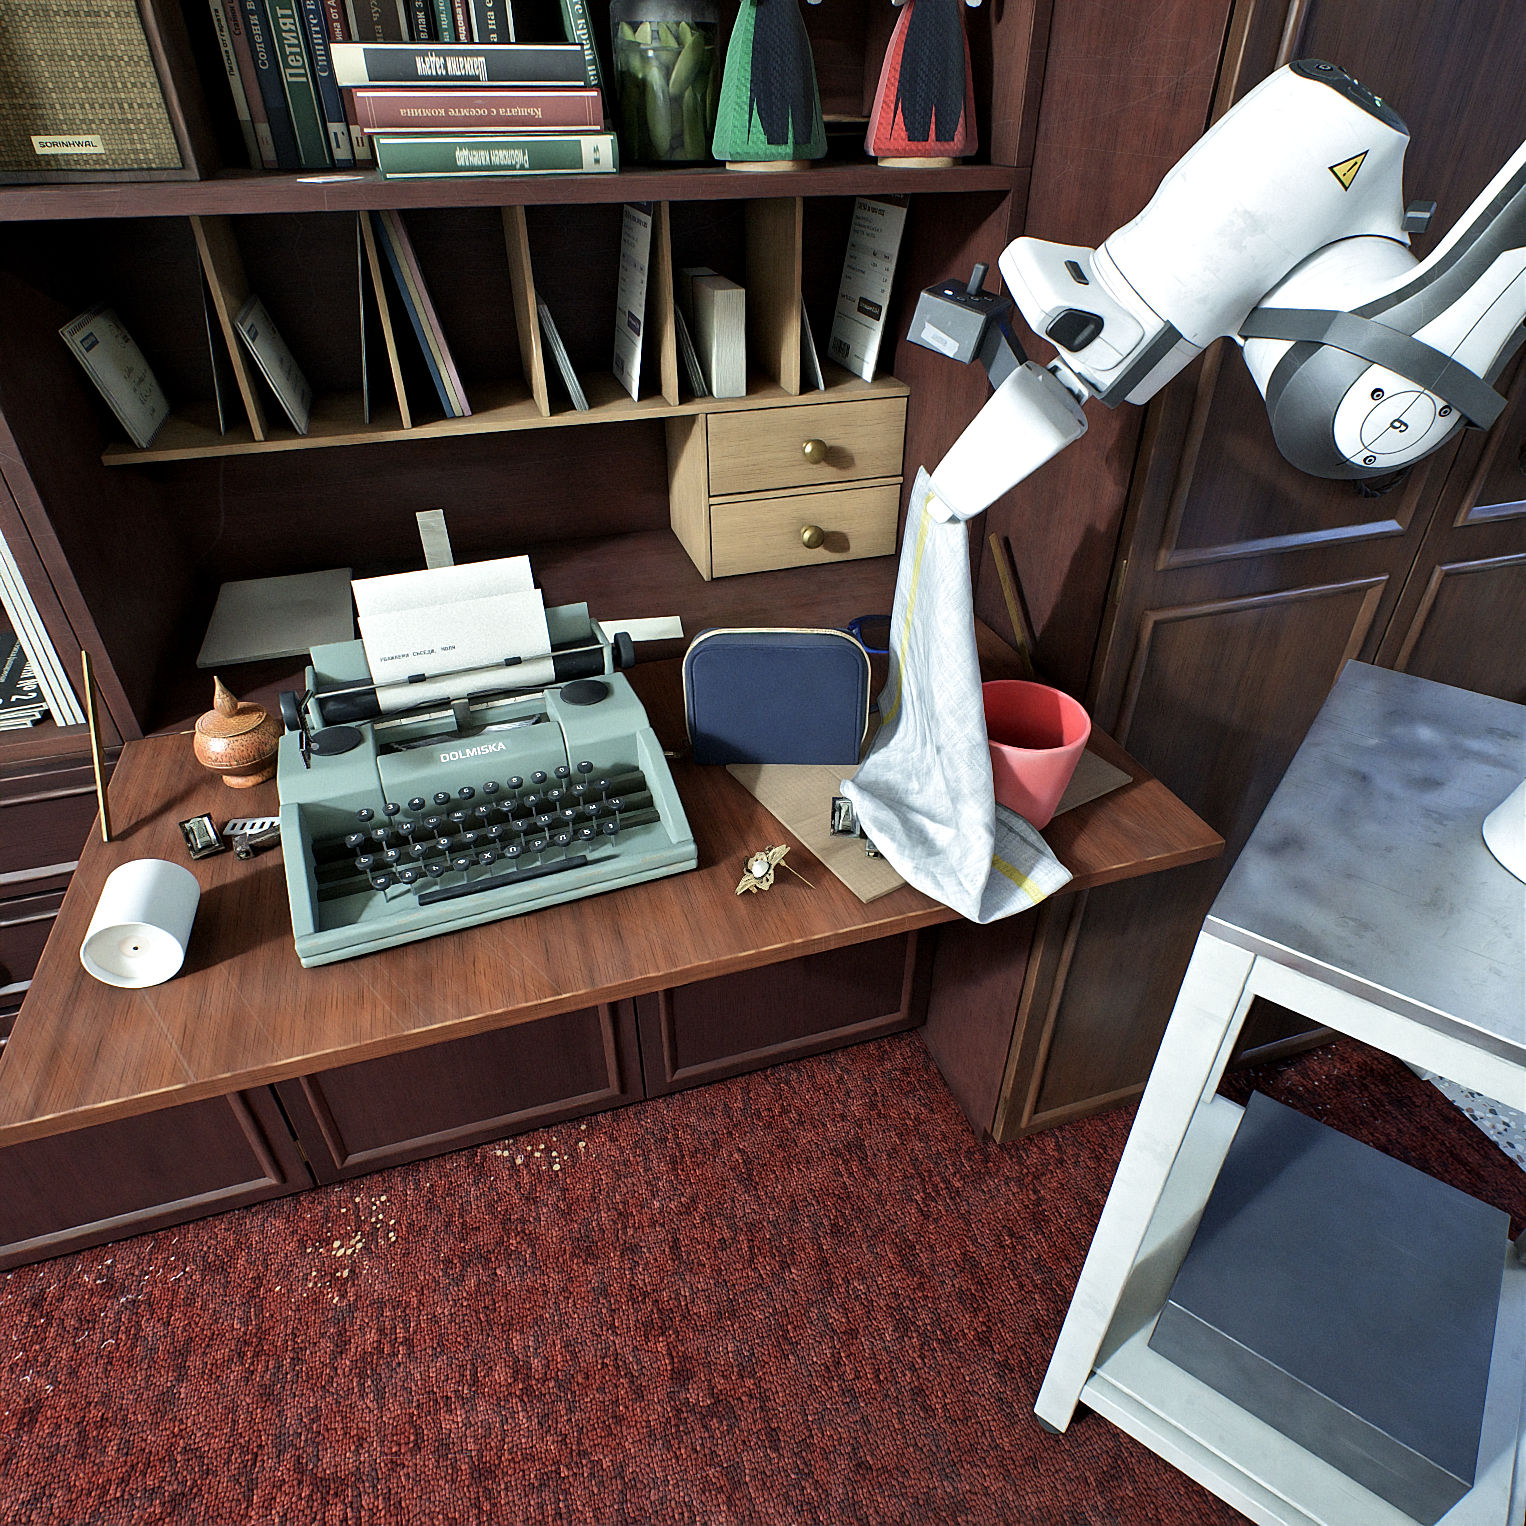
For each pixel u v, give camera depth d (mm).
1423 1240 1050
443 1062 1261
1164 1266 1128
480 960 695
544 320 1025
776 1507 1062
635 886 759
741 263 1213
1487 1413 1004
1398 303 481
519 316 1117
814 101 855
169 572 1099
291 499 1201
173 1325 1218
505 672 852
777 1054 1467
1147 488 834
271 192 737
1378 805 781
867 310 1184
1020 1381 1166
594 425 1264
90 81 714
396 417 1060
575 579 1229
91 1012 656
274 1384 1163
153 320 1060
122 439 995
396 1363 1182
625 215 1124
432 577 844
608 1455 1103
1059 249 576
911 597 790
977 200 961
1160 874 1140
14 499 796
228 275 962
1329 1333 972
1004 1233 1316
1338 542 930
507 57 764
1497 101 739
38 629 873
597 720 816
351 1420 1132
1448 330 478
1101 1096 1379
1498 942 656
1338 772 818
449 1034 654
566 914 733
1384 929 666
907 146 887
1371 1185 1102
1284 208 510
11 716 916
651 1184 1374
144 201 717
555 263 1150
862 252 1192
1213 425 820
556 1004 670
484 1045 1267
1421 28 691
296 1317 1226
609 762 826
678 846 752
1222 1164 1172
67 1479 1084
